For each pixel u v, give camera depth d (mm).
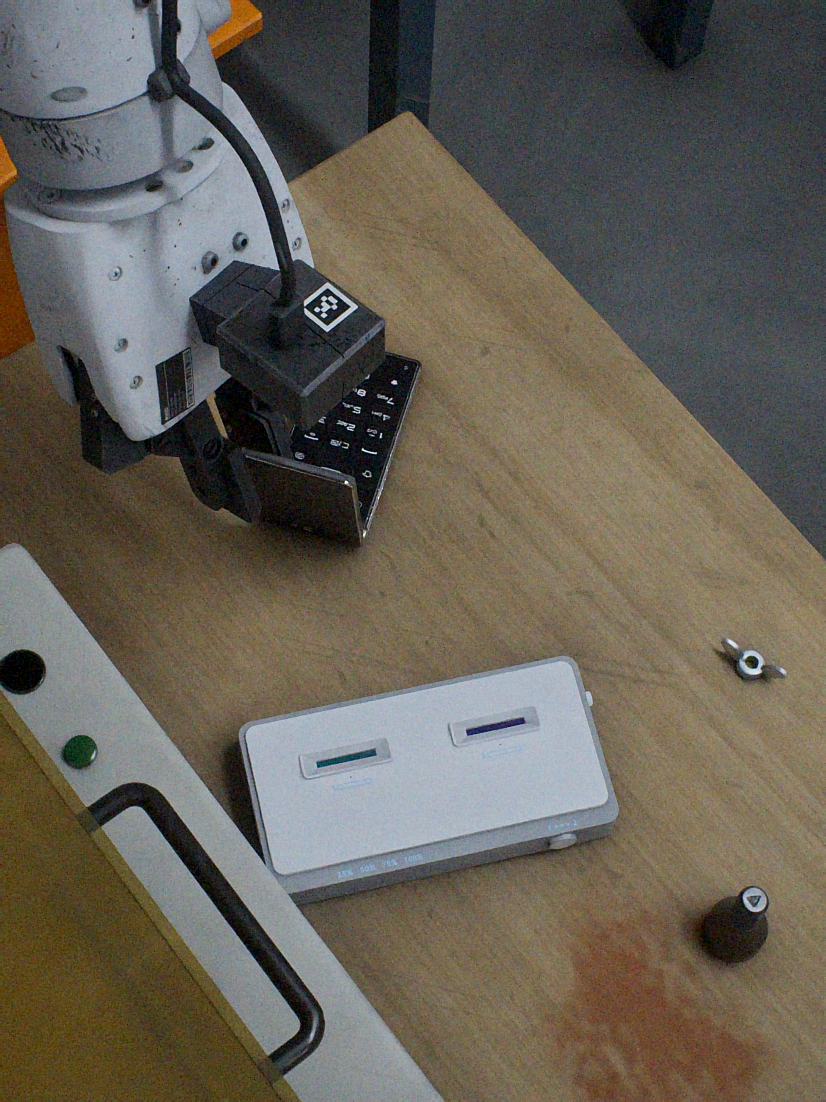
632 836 845
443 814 824
